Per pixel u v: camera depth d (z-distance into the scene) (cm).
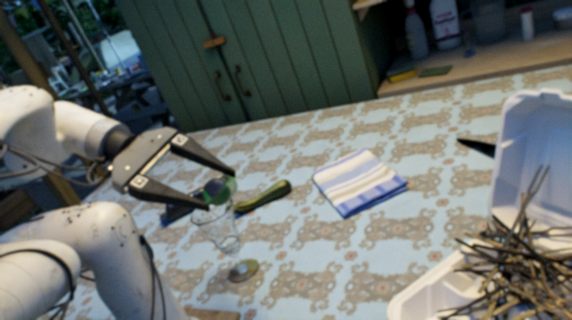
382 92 156.3
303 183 114.6
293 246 92.7
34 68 212.4
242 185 126.2
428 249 78.0
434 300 65.7
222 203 62.6
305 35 154.5
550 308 54.7
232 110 185.5
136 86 611.4
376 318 69.0
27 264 51.5
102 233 60.4
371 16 163.0
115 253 62.0
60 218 63.2
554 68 120.4
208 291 89.8
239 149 151.0
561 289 58.9
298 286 81.6
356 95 160.0
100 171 239.5
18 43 206.7
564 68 118.4
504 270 60.2
